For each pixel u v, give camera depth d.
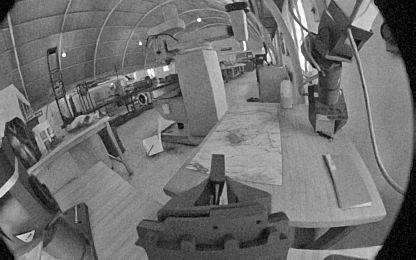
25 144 0.494
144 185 1.346
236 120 0.483
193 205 0.075
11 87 1.239
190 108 1.742
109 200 0.194
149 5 5.159
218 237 0.051
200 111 1.692
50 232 0.059
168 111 1.951
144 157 1.848
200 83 1.510
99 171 0.278
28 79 2.816
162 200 1.138
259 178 0.233
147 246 0.051
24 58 1.976
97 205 0.182
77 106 5.588
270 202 0.065
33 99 3.615
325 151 0.232
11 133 0.366
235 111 0.565
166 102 1.953
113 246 0.115
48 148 0.696
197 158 0.331
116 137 1.951
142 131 2.751
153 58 11.377
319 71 0.158
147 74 11.956
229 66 7.034
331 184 0.155
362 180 0.110
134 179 1.452
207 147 0.366
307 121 0.374
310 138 0.293
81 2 2.357
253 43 13.621
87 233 0.119
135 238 0.131
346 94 0.410
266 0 0.724
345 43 0.083
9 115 1.187
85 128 1.065
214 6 5.818
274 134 0.352
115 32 6.023
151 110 4.214
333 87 0.161
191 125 1.867
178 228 0.055
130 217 0.162
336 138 0.252
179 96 1.835
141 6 4.981
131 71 10.353
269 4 0.735
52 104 5.144
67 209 0.164
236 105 0.639
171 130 2.198
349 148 0.199
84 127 1.118
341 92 0.198
